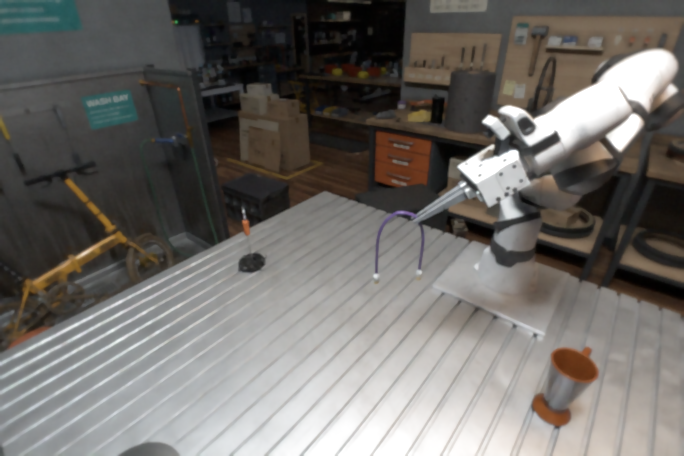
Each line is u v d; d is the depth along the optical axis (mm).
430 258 1186
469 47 2816
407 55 3185
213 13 6718
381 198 2645
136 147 2427
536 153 562
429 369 808
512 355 835
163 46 2372
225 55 6889
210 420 710
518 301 976
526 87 2678
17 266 2085
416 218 659
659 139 2290
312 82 6442
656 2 2046
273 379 793
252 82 7540
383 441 680
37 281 1812
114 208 2436
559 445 650
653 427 676
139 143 2435
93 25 2029
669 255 2116
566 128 553
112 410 729
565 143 555
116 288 2388
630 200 2507
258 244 1282
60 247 2242
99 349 871
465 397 744
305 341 887
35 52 1863
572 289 1033
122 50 2189
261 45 7780
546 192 806
